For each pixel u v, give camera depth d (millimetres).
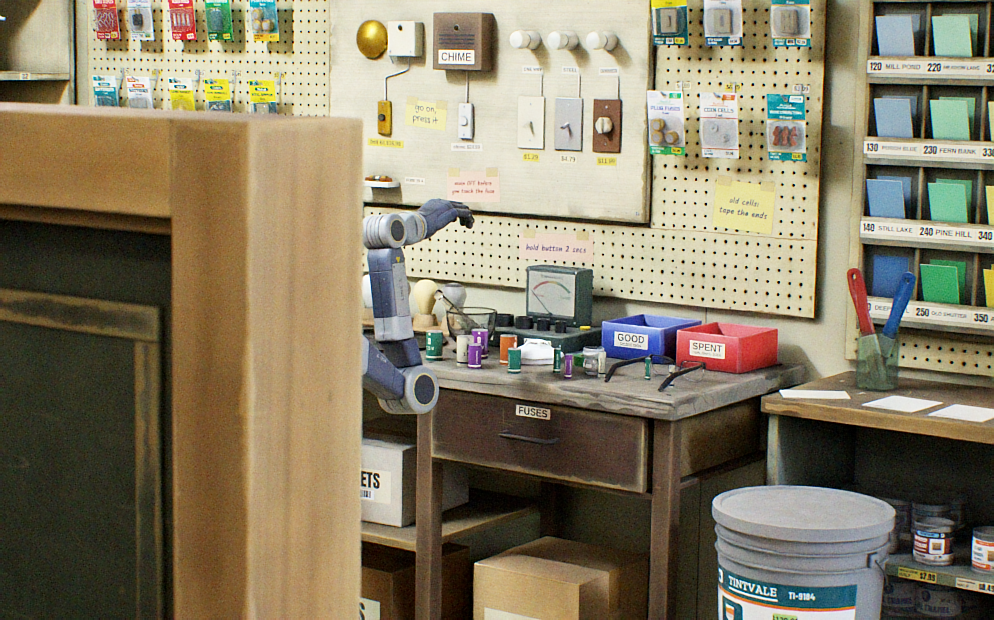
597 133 3999
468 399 3648
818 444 3581
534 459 3569
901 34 3538
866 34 3645
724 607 3186
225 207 1015
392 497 3927
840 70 3698
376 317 3413
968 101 3508
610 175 3997
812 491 3328
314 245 1053
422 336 4080
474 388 3622
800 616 3080
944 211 3531
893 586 3505
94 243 1164
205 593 1053
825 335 3774
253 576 1035
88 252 1168
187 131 1026
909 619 3463
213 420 1036
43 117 1094
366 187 4399
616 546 4123
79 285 1175
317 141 1047
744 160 3825
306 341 1055
